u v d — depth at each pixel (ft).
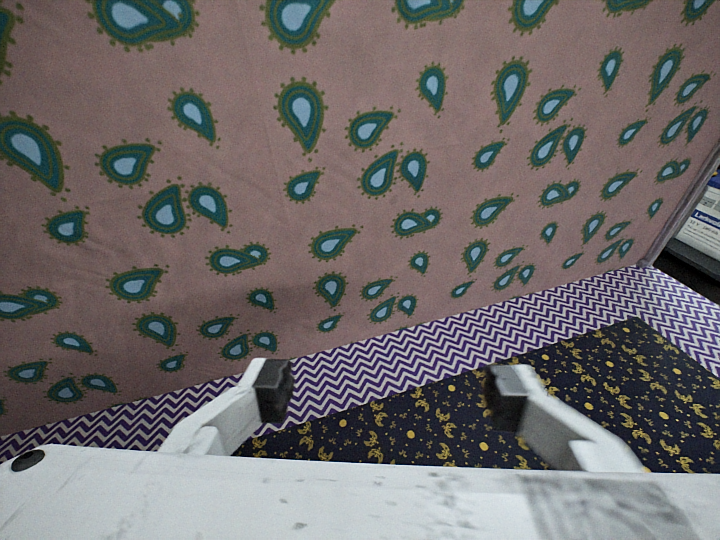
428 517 0.196
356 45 1.165
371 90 1.275
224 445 0.321
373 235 1.726
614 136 1.792
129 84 1.043
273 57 1.114
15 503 0.203
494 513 0.197
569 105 1.582
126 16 0.942
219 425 0.311
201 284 1.599
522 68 1.397
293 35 1.092
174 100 1.106
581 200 2.042
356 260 1.799
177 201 1.319
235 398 0.326
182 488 0.214
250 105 1.184
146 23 0.965
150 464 0.232
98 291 1.458
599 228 2.282
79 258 1.341
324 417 1.824
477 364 2.055
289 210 1.492
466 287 2.246
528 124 1.582
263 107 1.201
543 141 1.671
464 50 1.283
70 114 1.043
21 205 1.159
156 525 0.193
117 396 1.907
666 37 1.504
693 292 2.445
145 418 1.884
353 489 0.212
